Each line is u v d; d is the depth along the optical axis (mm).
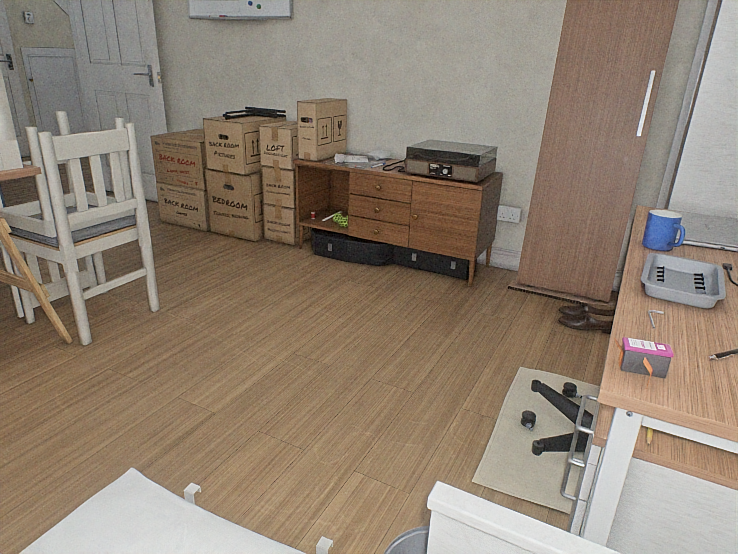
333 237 3286
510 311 2728
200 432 1791
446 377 2148
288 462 1675
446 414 1926
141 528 726
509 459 1717
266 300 2751
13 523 1428
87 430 1781
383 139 3393
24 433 1757
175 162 3653
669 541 932
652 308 1095
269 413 1897
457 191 2815
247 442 1753
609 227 2718
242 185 3460
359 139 3473
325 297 2809
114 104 4261
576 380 2146
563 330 2555
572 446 1167
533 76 2858
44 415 1846
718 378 858
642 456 903
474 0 2869
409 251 3205
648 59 2493
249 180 3418
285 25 3448
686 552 924
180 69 3977
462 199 2817
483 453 1743
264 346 2324
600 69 2591
